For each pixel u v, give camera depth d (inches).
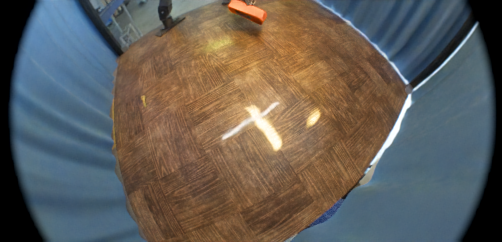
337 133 13.99
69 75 6.58
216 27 21.65
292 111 15.09
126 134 14.07
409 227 2.41
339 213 9.98
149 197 11.21
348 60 18.55
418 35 10.07
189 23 23.02
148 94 16.40
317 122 14.55
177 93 16.25
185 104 15.61
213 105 15.49
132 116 15.11
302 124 14.49
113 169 11.84
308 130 14.22
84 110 8.99
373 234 4.57
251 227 10.52
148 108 15.52
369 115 14.76
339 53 19.10
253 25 21.57
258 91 16.11
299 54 18.58
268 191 11.96
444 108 4.92
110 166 11.35
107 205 7.46
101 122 12.14
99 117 11.82
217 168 12.85
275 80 16.70
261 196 11.78
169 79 17.22
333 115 14.84
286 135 14.07
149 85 17.02
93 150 9.14
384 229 4.12
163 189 11.74
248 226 10.57
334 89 16.25
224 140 13.94
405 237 2.15
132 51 21.16
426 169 4.46
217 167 12.89
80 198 4.20
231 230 10.38
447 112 4.16
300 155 13.23
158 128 14.45
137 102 15.96
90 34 10.37
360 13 19.70
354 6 20.35
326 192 11.59
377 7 15.25
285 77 16.89
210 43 19.79
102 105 13.84
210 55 18.66
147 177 12.12
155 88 16.74
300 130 14.24
